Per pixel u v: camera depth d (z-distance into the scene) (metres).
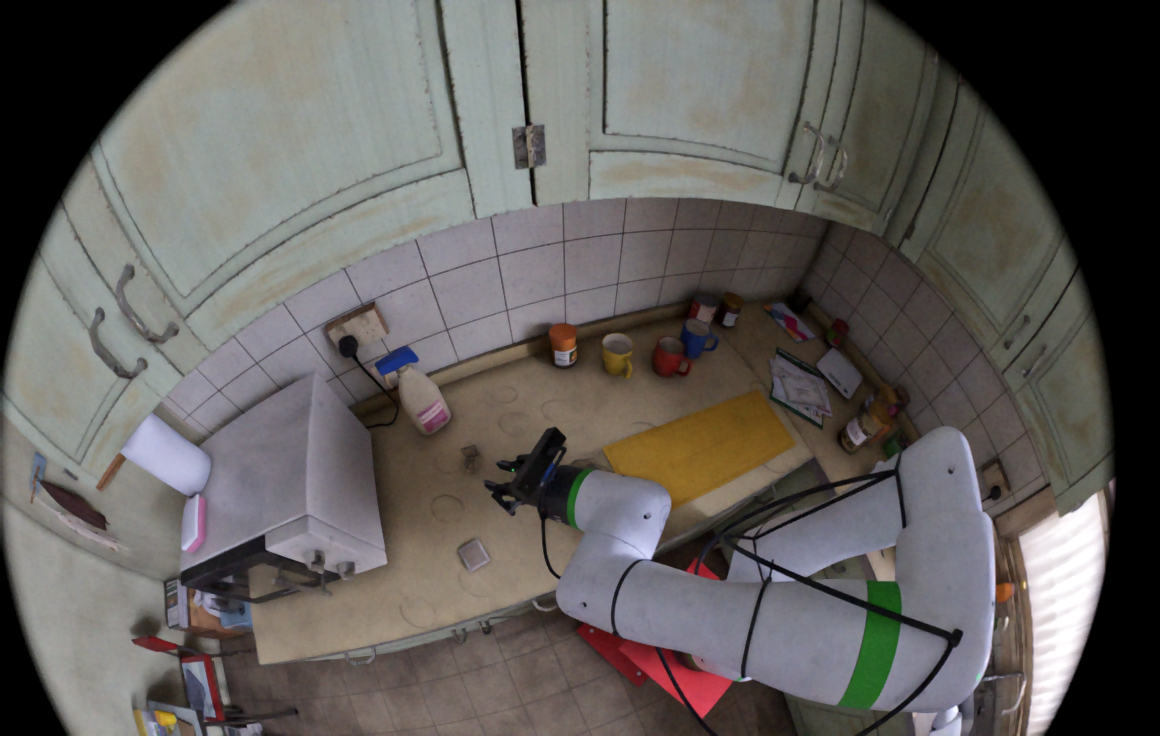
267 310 0.222
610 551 0.399
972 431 0.418
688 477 0.687
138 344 0.125
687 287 0.848
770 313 0.963
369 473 0.675
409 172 0.191
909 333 0.585
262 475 0.424
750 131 0.206
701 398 0.786
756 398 0.783
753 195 0.298
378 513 0.652
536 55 0.119
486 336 0.769
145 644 0.456
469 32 0.084
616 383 0.813
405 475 0.715
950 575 0.109
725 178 0.271
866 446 0.702
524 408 0.787
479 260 0.581
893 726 0.366
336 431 0.566
